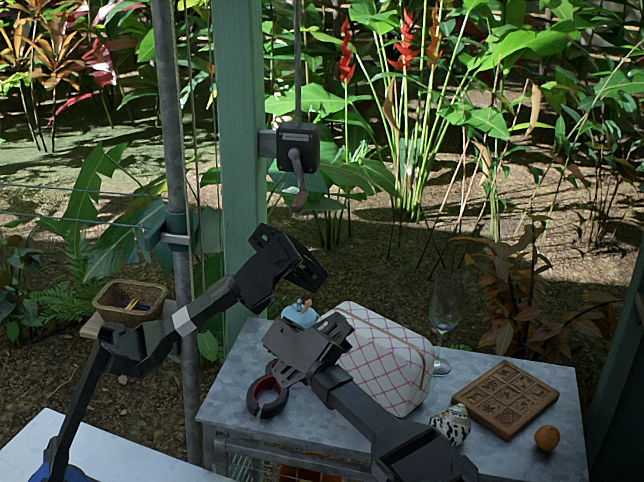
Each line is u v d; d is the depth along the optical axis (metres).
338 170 3.028
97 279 3.659
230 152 1.507
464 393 1.310
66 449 1.206
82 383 1.150
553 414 1.237
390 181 3.795
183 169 1.350
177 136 1.345
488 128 3.101
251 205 1.552
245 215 1.572
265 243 1.165
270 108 3.863
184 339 1.598
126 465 1.419
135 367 1.085
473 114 3.236
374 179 3.718
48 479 1.200
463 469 0.733
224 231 1.619
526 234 2.563
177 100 1.310
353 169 3.123
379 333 1.307
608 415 1.277
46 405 3.090
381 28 3.344
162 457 1.427
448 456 0.754
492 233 3.832
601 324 2.525
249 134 1.465
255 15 1.352
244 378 1.475
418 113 3.830
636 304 1.122
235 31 1.357
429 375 1.280
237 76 1.407
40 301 3.733
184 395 1.697
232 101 1.442
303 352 0.933
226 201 1.575
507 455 1.170
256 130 1.458
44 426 1.552
